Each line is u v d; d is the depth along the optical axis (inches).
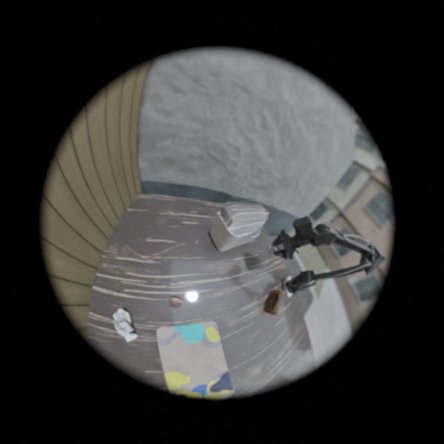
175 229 17.79
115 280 6.81
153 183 27.88
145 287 8.66
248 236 16.66
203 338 6.20
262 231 28.66
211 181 33.61
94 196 7.36
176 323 6.89
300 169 32.26
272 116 14.58
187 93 8.37
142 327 4.59
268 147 24.35
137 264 10.24
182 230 18.29
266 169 32.21
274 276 17.36
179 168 26.67
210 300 10.85
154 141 17.03
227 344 5.97
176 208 22.11
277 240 13.10
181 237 17.07
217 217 16.33
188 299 9.99
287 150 24.75
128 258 10.02
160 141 17.72
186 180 30.97
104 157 6.85
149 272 10.41
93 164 5.09
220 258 16.89
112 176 10.99
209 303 10.46
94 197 7.40
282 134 19.52
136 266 9.96
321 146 19.48
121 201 16.59
